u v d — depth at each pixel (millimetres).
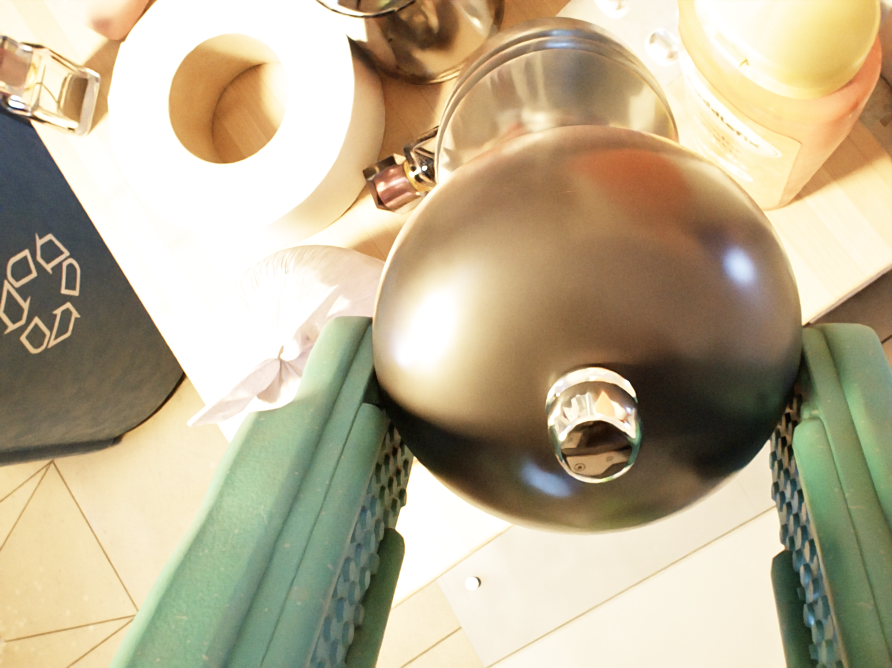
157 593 87
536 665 509
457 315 101
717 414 103
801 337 109
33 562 1517
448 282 101
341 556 94
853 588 83
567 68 175
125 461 1484
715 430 105
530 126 157
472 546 519
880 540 87
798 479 114
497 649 1303
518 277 98
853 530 89
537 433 104
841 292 478
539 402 102
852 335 114
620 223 97
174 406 1468
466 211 101
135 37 531
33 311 1065
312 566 90
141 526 1471
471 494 114
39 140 1179
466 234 100
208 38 519
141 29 530
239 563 89
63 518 1507
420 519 528
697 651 488
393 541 122
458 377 103
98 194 593
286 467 101
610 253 97
